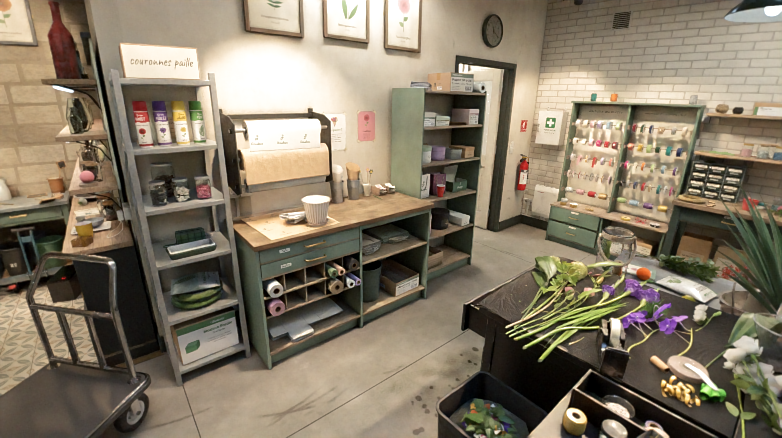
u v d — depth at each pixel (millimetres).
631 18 3682
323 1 2518
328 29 2605
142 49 1657
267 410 1995
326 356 2438
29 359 2295
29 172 3219
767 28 2920
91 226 2157
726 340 1272
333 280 2459
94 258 1697
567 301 1531
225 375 2241
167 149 1799
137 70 1666
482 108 3354
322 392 2133
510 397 1391
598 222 4019
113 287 1666
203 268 2472
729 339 1269
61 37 1777
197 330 2180
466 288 3365
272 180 2302
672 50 3477
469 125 3263
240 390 2128
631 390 1070
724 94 3234
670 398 1016
